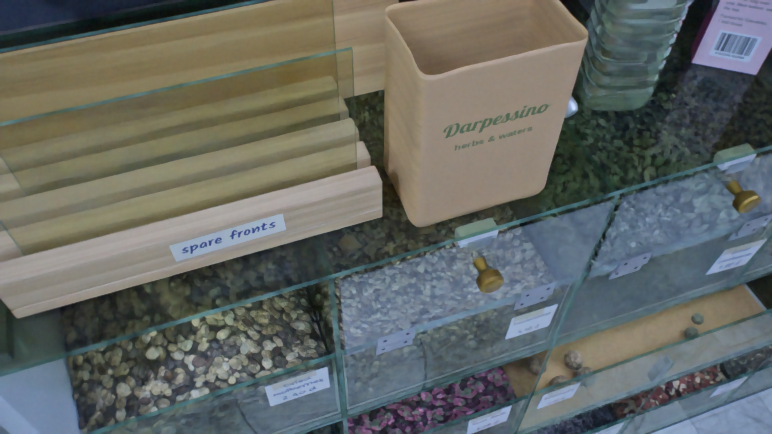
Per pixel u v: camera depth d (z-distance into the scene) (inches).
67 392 27.38
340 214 22.50
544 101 20.46
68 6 30.07
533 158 22.49
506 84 19.30
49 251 20.20
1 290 19.70
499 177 22.67
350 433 39.73
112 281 21.08
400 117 21.25
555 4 20.30
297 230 22.35
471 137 20.56
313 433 38.82
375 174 22.18
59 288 20.49
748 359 56.64
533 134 21.53
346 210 22.45
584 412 52.64
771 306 49.82
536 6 21.50
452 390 41.99
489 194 23.19
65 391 27.16
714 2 27.18
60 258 20.05
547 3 20.76
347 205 22.27
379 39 24.78
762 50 27.41
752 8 26.25
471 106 19.51
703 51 28.20
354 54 24.90
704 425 59.36
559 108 20.89
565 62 19.41
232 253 22.08
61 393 26.60
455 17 21.01
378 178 22.08
